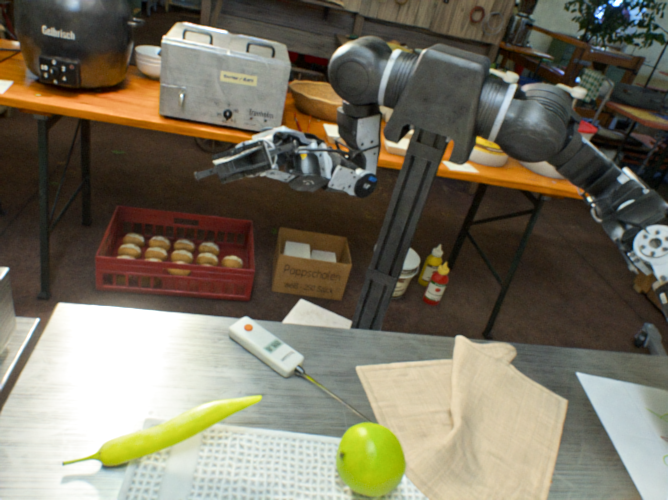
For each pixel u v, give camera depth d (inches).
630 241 29.02
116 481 18.10
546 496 21.47
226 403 19.68
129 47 63.36
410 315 88.39
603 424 26.16
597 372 29.83
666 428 26.92
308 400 23.20
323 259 89.84
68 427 19.47
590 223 146.07
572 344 91.73
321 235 90.63
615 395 28.33
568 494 21.93
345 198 123.83
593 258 125.77
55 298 72.91
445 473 21.13
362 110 34.89
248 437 20.73
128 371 22.37
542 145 30.15
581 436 25.08
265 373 24.03
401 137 34.93
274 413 22.16
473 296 98.28
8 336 23.08
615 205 31.50
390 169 147.84
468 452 22.33
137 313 25.59
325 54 144.62
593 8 228.33
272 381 23.70
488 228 127.31
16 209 89.55
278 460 20.14
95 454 18.24
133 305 75.22
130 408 20.78
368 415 23.23
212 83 59.10
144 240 87.38
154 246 86.93
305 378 24.32
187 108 60.34
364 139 36.40
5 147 108.02
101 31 58.48
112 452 18.07
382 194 130.92
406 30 143.64
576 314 101.01
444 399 25.10
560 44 322.01
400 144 71.50
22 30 57.42
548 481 22.20
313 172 34.77
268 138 33.06
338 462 19.16
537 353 30.12
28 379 20.90
